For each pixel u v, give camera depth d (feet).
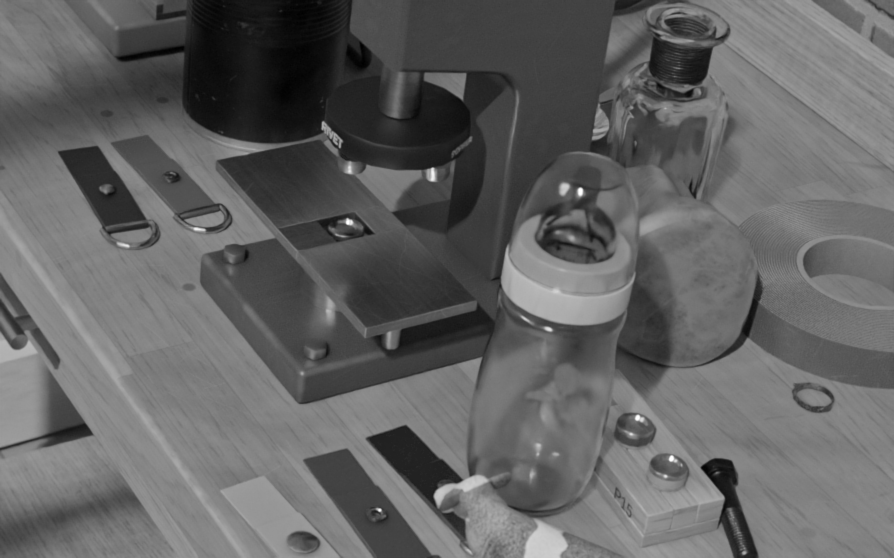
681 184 3.874
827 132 4.545
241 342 3.686
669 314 3.694
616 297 3.153
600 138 4.348
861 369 3.758
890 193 4.359
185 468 3.391
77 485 6.842
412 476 3.418
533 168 3.690
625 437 3.434
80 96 4.323
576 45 3.582
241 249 3.759
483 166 3.726
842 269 4.074
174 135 4.236
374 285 3.514
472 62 3.481
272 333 3.596
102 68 4.428
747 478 3.525
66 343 3.745
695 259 3.647
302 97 4.172
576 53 3.592
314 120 4.225
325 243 3.603
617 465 3.405
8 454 7.949
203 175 4.124
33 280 3.829
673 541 3.371
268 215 3.655
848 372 3.766
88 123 4.238
